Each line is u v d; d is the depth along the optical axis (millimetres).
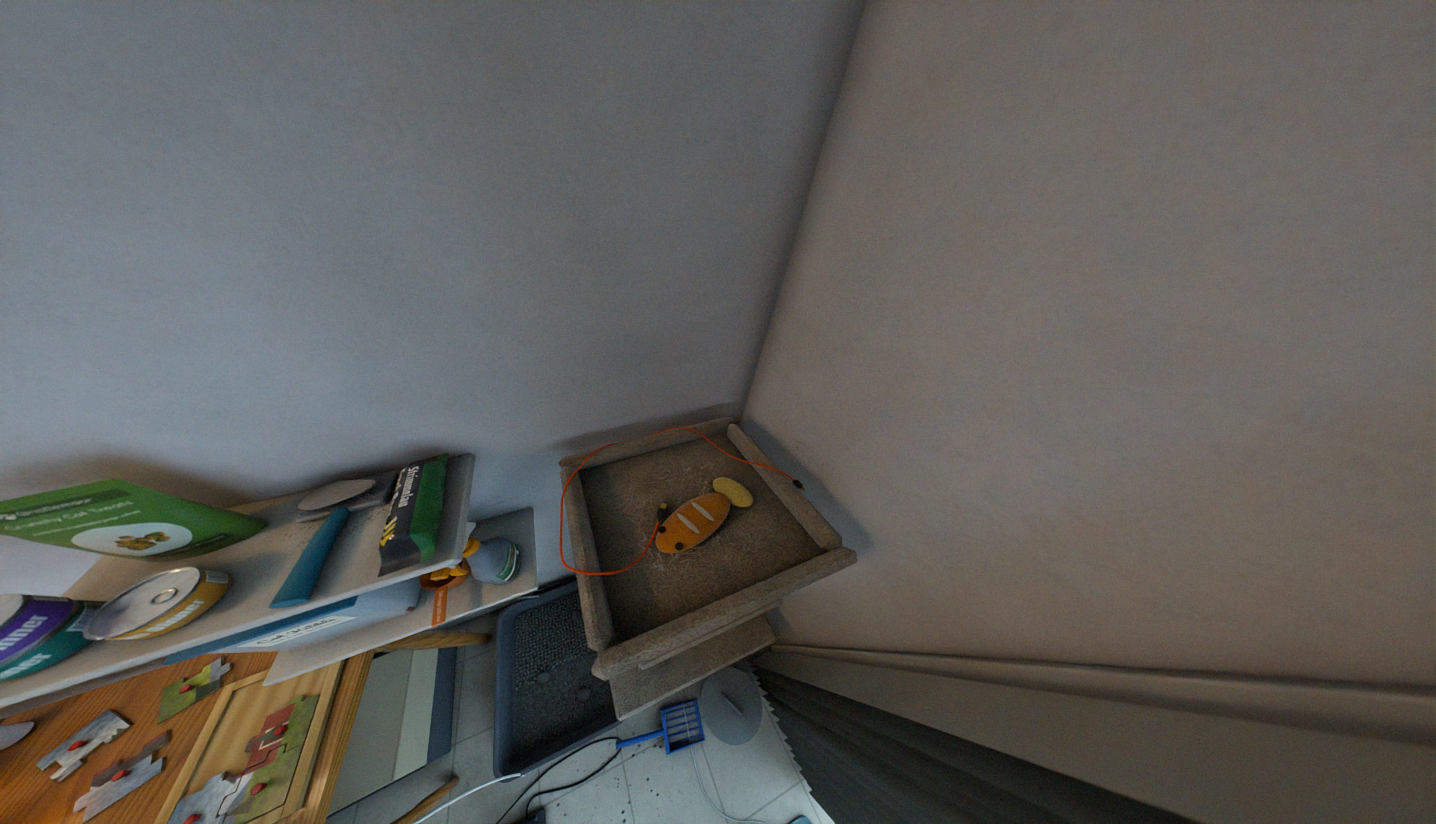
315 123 200
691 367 518
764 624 829
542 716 936
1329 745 147
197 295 242
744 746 910
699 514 436
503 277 310
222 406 310
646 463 556
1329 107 123
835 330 385
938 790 315
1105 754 194
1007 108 199
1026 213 206
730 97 265
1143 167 163
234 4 163
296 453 380
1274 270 142
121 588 324
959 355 270
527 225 284
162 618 281
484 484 565
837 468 468
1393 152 116
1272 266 142
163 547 326
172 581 304
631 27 216
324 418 358
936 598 378
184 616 293
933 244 260
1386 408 131
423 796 834
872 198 293
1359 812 125
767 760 889
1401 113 113
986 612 325
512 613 1128
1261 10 128
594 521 461
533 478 607
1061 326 209
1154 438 188
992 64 199
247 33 170
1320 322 137
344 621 448
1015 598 293
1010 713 266
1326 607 157
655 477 530
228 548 359
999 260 226
